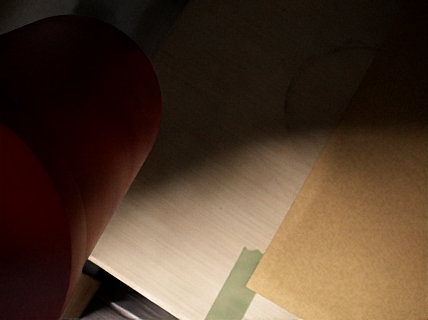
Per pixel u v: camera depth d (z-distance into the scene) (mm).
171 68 491
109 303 1359
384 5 502
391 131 490
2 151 212
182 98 489
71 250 221
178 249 475
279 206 481
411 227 481
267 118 489
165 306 470
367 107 491
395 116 491
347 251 478
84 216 234
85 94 283
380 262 477
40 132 227
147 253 474
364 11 501
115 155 287
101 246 474
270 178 483
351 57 496
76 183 233
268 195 482
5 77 248
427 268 478
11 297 215
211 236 477
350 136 488
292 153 486
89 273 1278
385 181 485
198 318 469
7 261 211
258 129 487
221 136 486
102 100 295
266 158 485
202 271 474
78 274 234
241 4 499
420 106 493
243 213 479
